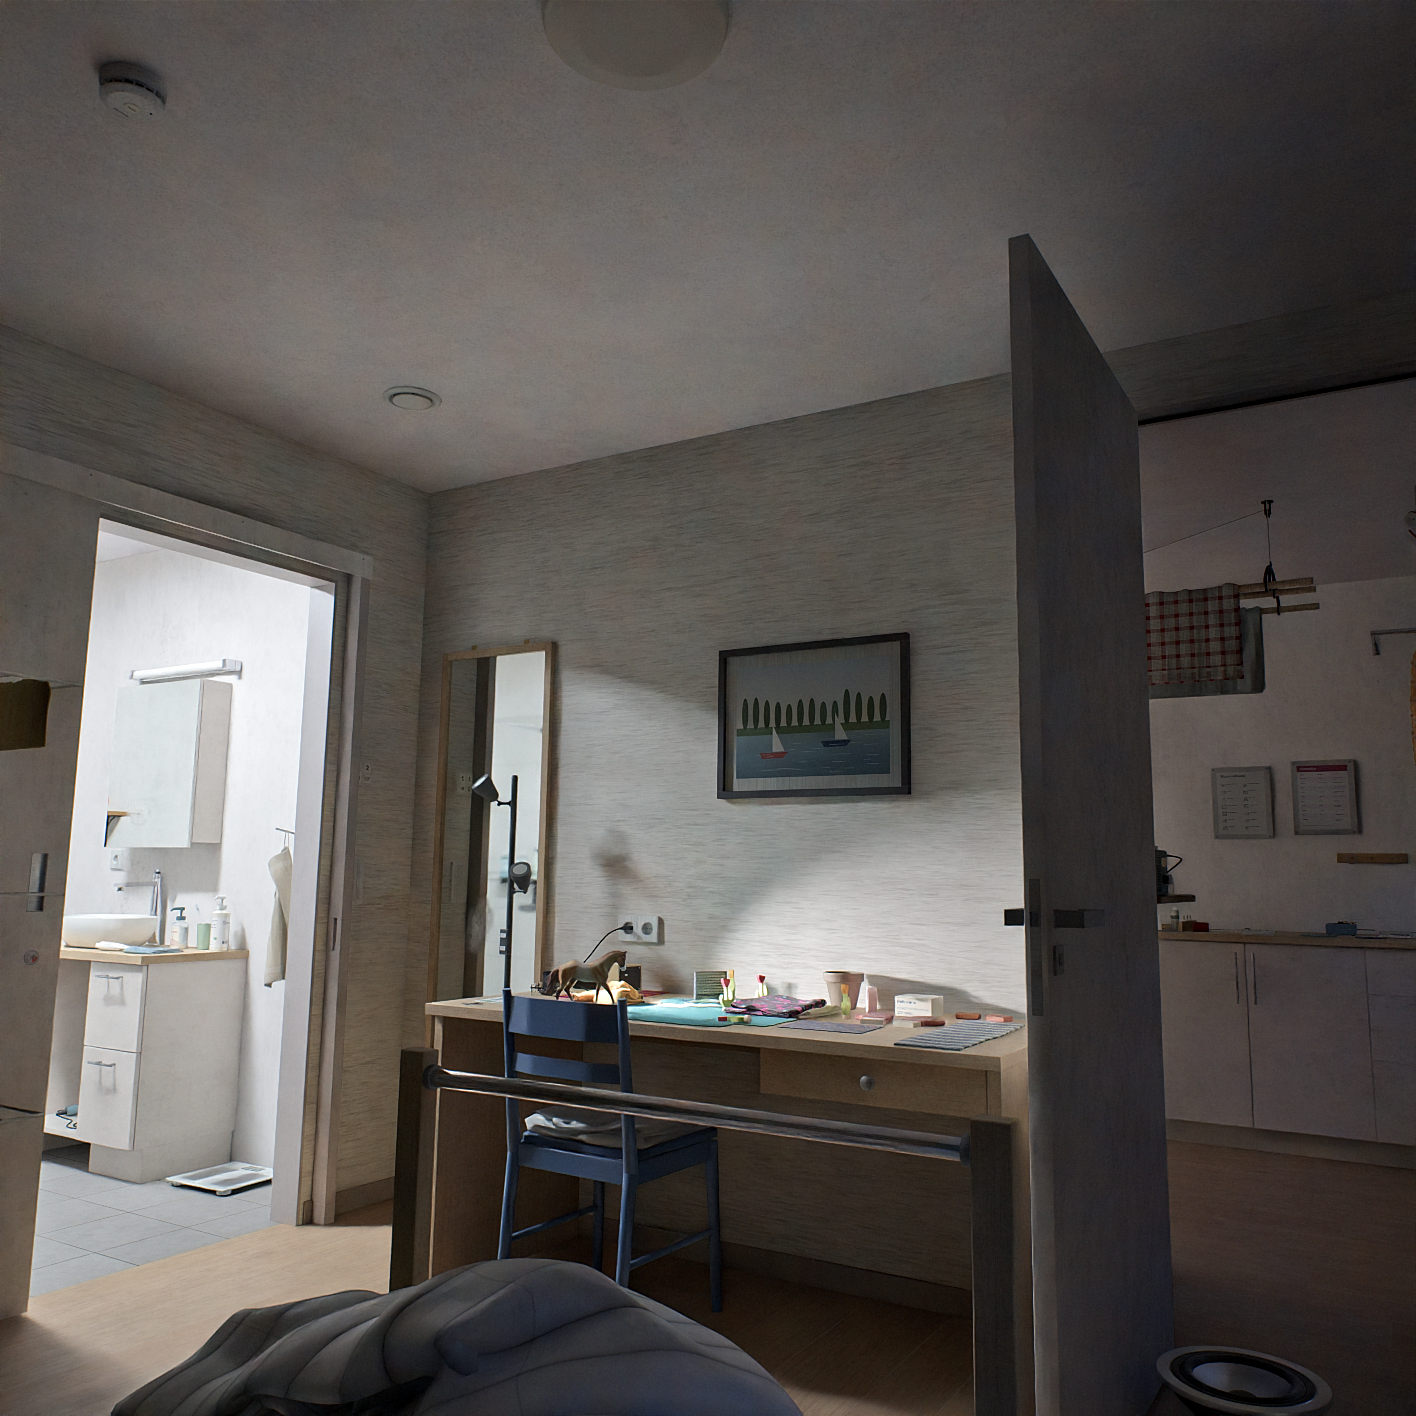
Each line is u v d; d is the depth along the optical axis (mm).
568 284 2852
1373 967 4791
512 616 4147
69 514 3171
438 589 4352
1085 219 2539
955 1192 3088
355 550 4109
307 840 3923
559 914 3871
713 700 3671
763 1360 2744
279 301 2959
